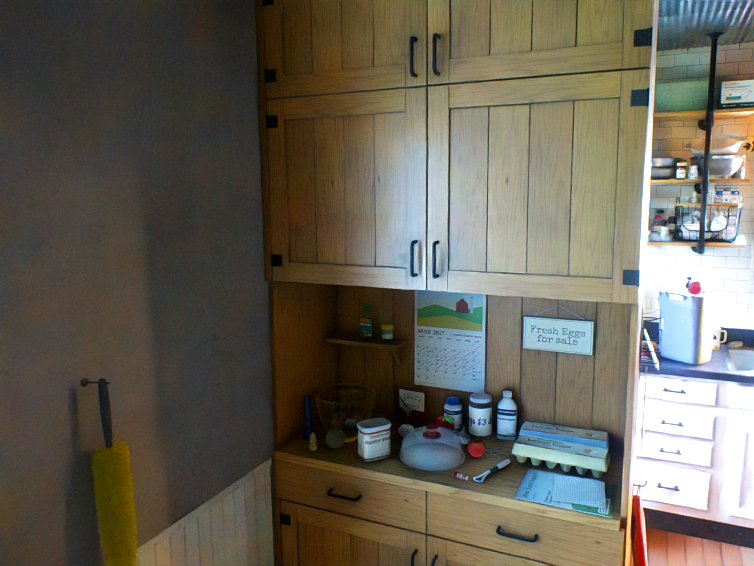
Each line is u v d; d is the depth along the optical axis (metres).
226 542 1.971
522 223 1.697
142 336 1.606
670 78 3.421
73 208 1.398
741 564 2.937
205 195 1.798
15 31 1.253
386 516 2.002
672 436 3.097
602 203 1.602
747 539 3.068
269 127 1.993
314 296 2.352
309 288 2.316
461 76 1.707
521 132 1.666
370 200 1.884
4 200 1.251
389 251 1.879
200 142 1.767
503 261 1.734
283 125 1.971
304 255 2.011
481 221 1.745
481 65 1.680
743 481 2.975
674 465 3.111
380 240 1.887
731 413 2.969
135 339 1.585
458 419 2.288
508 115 1.674
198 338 1.802
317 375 2.404
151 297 1.627
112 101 1.481
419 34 1.742
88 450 1.469
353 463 2.041
